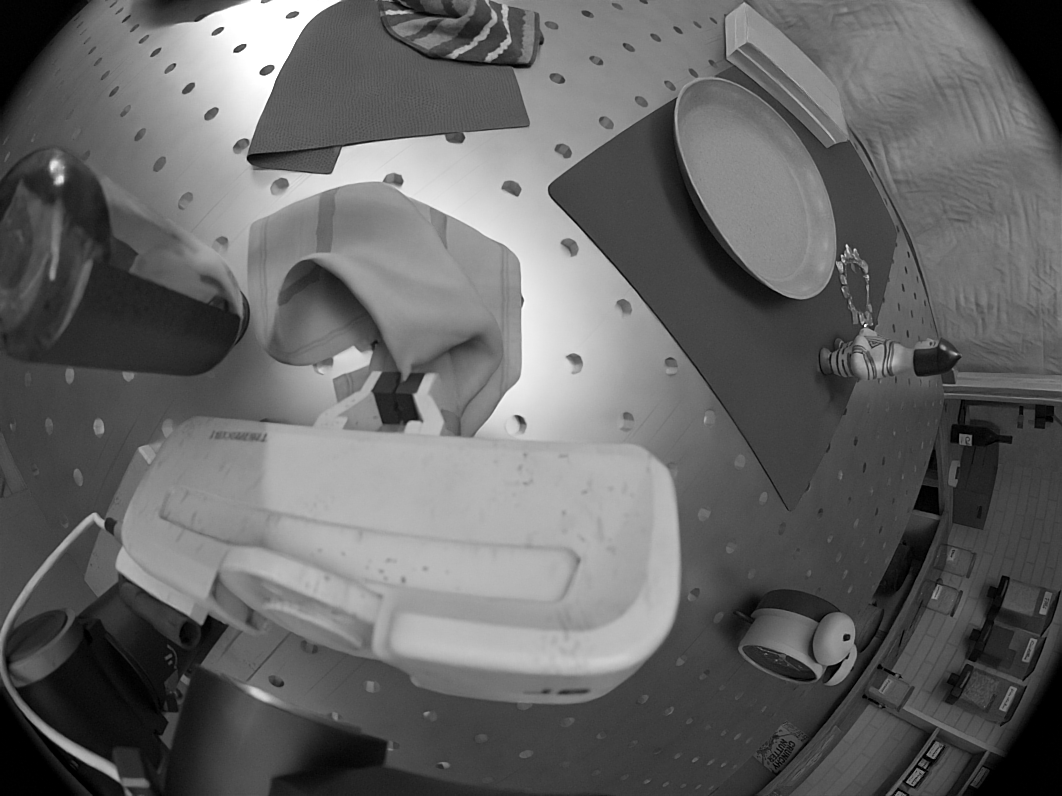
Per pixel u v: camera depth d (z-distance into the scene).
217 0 0.134
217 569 0.083
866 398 0.349
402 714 0.218
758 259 0.274
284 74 0.165
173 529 0.090
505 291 0.219
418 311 0.153
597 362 0.244
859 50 0.243
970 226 0.282
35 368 0.124
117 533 0.096
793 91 0.274
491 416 0.228
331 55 0.172
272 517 0.102
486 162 0.219
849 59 0.270
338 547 0.097
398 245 0.197
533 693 0.080
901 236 0.400
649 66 0.251
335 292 0.198
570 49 0.230
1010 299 0.257
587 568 0.091
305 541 0.097
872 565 0.395
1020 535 0.584
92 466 0.150
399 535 0.100
